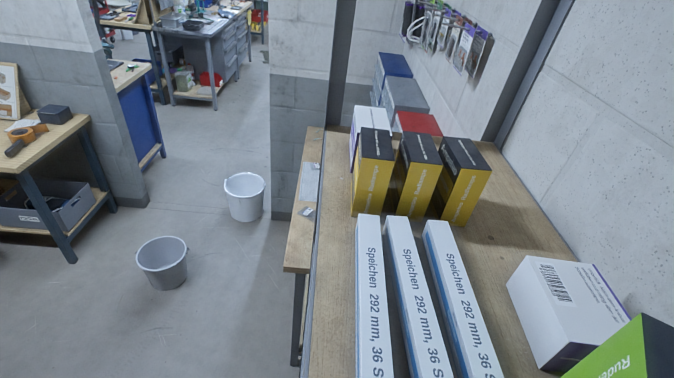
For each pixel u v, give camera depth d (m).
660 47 0.409
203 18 3.965
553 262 0.399
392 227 0.452
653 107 0.410
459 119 0.995
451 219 0.511
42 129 1.893
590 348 0.321
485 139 0.766
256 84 4.869
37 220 2.032
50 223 1.935
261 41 6.620
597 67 0.502
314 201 1.548
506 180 0.645
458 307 0.363
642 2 0.439
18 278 2.044
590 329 0.331
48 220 1.920
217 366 1.777
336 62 0.662
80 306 1.950
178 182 2.931
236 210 2.561
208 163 3.203
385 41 1.837
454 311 0.360
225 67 4.233
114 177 2.444
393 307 0.394
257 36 6.870
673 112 0.386
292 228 1.395
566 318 0.338
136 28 3.495
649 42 0.424
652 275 0.392
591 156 0.497
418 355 0.316
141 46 5.589
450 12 0.995
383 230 0.486
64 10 1.759
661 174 0.393
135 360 1.754
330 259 0.441
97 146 2.279
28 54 1.902
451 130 1.045
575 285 0.374
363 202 0.493
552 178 0.575
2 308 1.889
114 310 1.954
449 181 0.486
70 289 2.026
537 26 0.617
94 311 1.936
